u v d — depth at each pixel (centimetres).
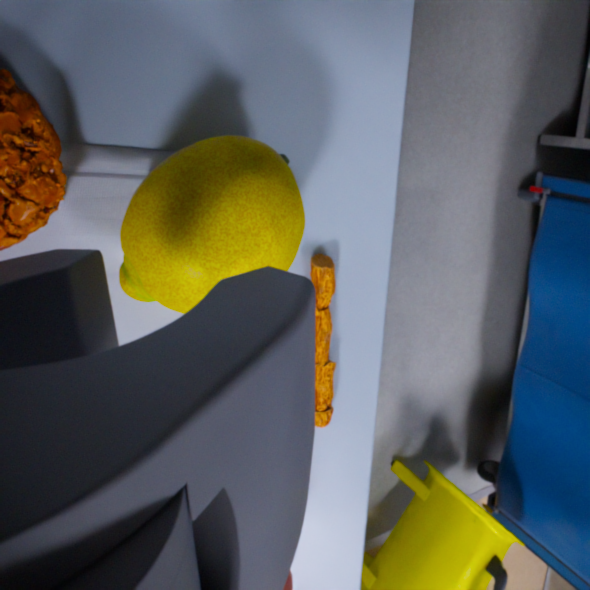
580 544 148.6
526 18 156.2
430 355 165.9
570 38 170.8
